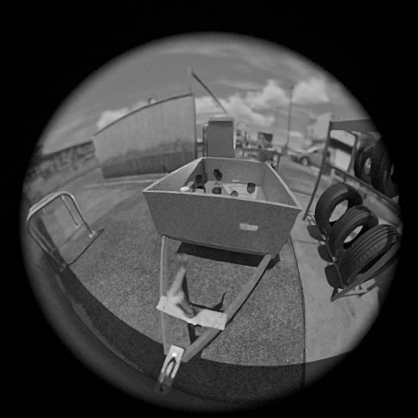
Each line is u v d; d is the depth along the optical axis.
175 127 2.499
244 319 0.654
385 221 1.410
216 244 0.815
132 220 1.562
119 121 2.458
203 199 0.629
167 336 0.383
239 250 0.818
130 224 1.490
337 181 4.310
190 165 1.272
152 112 2.261
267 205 0.555
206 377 0.341
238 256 1.097
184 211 0.709
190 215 0.716
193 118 2.285
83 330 0.347
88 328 0.420
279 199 0.838
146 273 0.940
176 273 0.962
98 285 0.757
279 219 0.581
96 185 3.602
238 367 0.386
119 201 2.098
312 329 0.475
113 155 3.328
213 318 0.457
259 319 0.639
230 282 0.896
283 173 3.601
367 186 0.439
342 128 0.514
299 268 0.923
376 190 0.354
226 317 0.459
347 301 0.523
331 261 0.906
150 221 1.534
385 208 2.298
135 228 1.423
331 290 0.666
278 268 0.959
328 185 3.052
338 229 0.701
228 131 1.974
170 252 1.140
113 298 0.701
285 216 0.560
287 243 1.186
